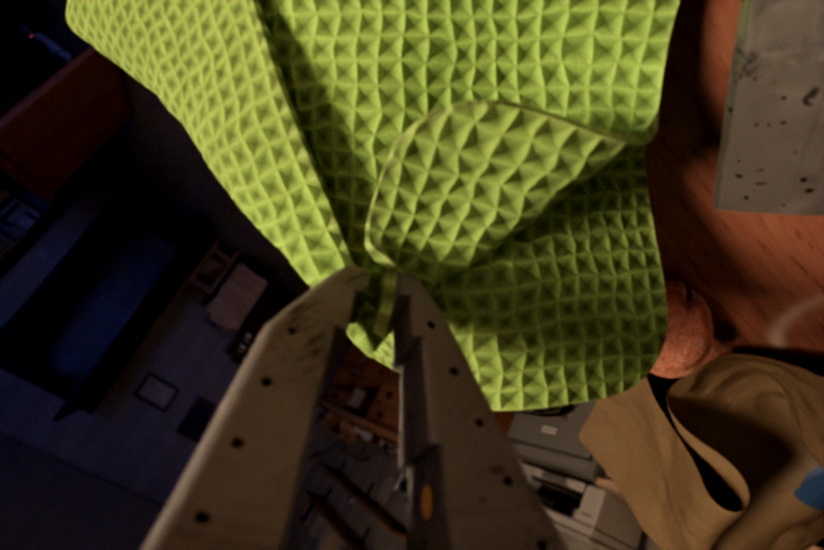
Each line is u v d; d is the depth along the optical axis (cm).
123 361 366.4
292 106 8.7
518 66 8.5
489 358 9.4
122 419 360.5
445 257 8.8
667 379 22.3
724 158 8.3
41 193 191.3
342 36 8.5
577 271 9.5
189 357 398.9
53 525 246.5
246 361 5.9
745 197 8.8
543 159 7.1
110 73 180.4
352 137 9.1
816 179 7.6
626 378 9.6
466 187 7.7
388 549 269.2
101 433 349.9
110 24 11.1
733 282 13.4
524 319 9.2
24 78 262.1
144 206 434.1
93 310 455.4
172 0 9.7
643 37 7.5
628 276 9.7
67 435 336.0
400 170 7.5
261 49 8.6
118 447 355.5
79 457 338.4
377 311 8.2
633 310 9.6
